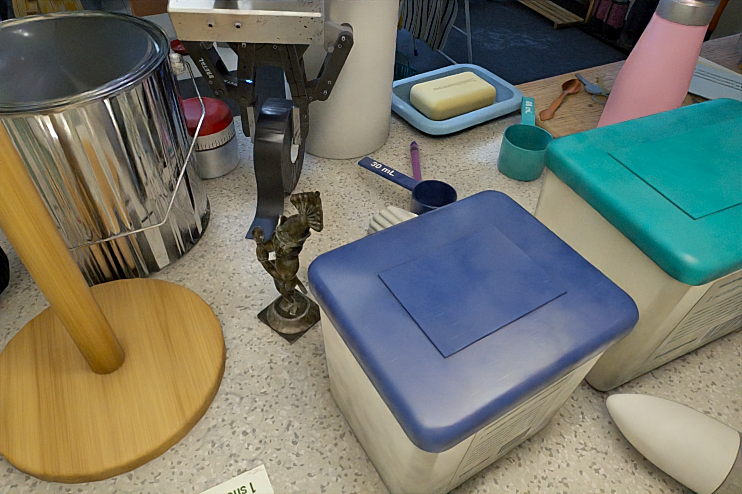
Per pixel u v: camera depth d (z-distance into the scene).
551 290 0.243
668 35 0.444
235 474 0.297
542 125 0.601
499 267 0.253
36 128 0.291
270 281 0.405
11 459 0.286
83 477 0.285
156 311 0.364
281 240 0.307
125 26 0.374
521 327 0.229
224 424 0.319
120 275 0.386
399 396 0.203
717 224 0.263
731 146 0.315
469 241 0.265
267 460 0.304
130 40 0.357
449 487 0.279
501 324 0.228
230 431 0.316
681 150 0.309
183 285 0.398
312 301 0.387
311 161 0.523
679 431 0.284
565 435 0.323
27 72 0.319
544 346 0.222
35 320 0.354
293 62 0.388
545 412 0.283
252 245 0.433
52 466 0.284
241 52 0.381
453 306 0.234
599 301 0.241
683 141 0.317
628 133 0.324
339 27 0.387
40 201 0.241
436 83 0.589
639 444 0.297
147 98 0.327
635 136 0.321
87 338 0.299
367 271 0.249
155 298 0.373
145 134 0.336
